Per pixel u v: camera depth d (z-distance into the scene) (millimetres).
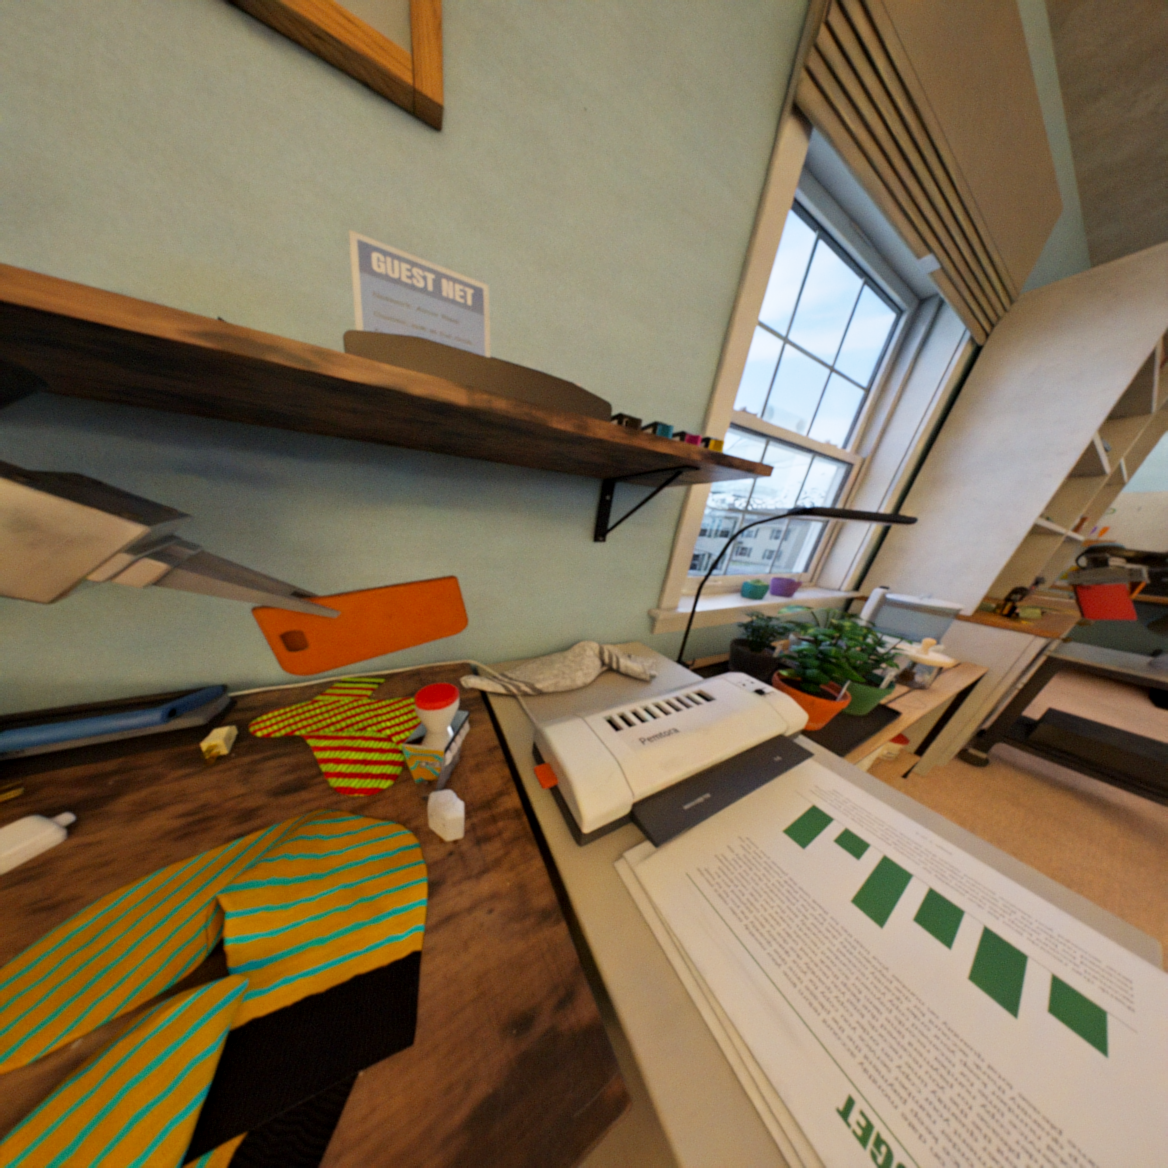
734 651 707
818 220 670
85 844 212
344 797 259
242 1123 119
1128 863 803
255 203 269
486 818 250
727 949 188
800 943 193
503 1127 124
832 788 316
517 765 325
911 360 932
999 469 885
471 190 325
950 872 242
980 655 935
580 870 230
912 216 569
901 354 952
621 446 301
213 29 232
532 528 503
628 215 396
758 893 219
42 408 261
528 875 212
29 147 219
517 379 278
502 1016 151
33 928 170
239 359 171
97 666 336
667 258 437
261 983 155
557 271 386
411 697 406
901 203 547
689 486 611
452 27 280
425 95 274
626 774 262
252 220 272
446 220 325
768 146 440
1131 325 714
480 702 405
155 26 222
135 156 237
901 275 829
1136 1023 170
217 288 277
